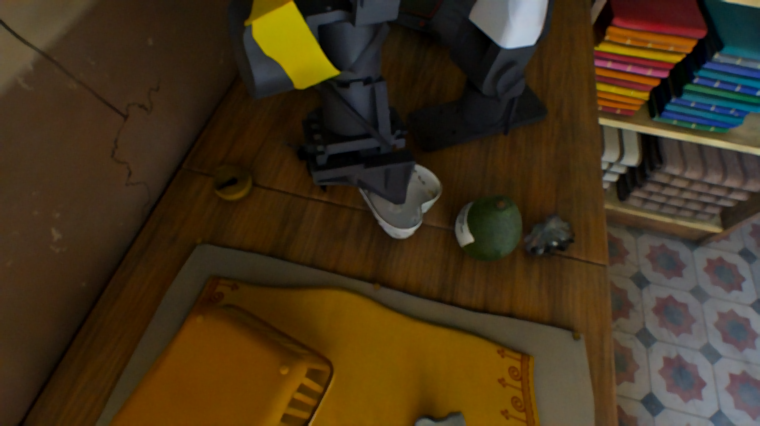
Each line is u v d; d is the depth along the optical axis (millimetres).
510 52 398
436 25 594
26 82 293
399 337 380
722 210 1285
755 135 978
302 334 381
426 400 352
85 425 349
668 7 817
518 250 442
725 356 1172
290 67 277
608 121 1005
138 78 402
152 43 410
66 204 351
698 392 1120
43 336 358
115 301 408
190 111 501
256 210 467
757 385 1129
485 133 521
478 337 380
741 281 1296
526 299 413
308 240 447
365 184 389
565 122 543
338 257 436
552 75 593
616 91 950
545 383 364
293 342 367
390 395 354
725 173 1094
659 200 1238
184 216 462
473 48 419
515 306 409
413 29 648
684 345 1188
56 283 359
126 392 356
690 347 1185
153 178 460
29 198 316
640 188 1212
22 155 303
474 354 372
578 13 676
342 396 353
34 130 307
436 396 354
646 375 1144
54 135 325
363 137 352
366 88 326
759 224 1409
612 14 811
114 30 360
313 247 442
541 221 461
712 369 1152
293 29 254
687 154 1127
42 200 328
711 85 872
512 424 341
